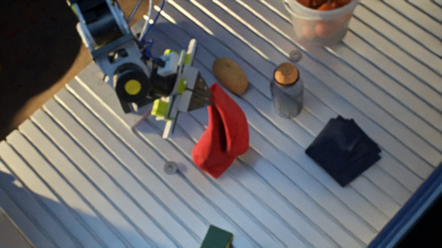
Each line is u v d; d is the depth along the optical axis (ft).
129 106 4.870
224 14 5.190
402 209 2.519
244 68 4.946
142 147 4.769
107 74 3.298
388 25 4.942
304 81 4.828
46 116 4.996
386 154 4.533
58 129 4.931
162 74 3.363
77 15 3.470
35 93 7.918
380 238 2.484
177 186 4.597
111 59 3.371
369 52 4.862
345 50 4.897
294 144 4.617
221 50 5.045
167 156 4.710
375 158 4.485
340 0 4.692
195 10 5.245
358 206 4.358
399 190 4.369
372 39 4.907
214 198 4.520
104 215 4.575
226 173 4.590
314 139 4.617
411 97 4.655
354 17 5.059
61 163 4.801
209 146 4.254
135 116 4.826
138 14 8.232
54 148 4.864
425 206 2.512
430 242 6.503
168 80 3.521
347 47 4.950
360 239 4.263
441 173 2.575
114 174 4.704
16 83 8.020
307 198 4.470
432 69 4.748
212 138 4.143
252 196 4.492
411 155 4.465
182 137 4.761
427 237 6.528
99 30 3.280
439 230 6.542
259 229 4.380
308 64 4.887
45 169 4.797
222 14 5.193
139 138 4.805
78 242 4.554
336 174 4.420
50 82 7.959
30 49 8.219
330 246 4.266
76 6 3.393
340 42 4.978
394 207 4.322
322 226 4.332
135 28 5.177
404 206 2.523
